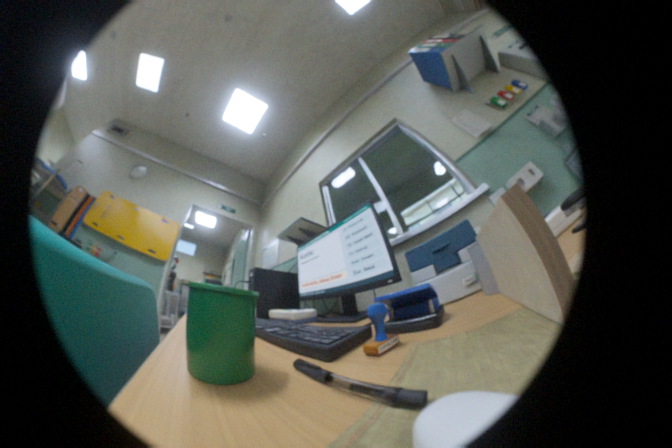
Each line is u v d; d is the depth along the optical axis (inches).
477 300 3.89
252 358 3.38
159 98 41.70
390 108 32.46
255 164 103.36
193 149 81.87
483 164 11.16
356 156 41.60
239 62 43.25
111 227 25.95
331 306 28.62
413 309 6.88
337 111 60.67
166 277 42.36
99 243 18.57
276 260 56.74
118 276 2.40
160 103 44.73
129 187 39.30
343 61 47.45
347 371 3.23
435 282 8.36
